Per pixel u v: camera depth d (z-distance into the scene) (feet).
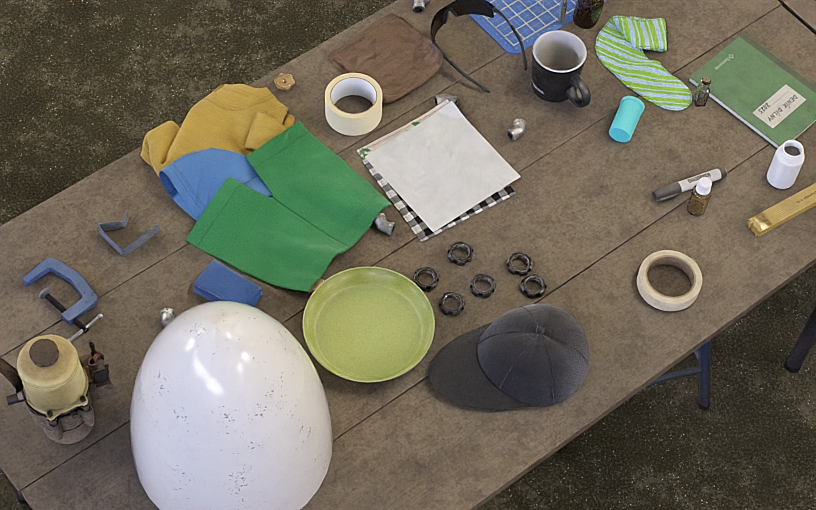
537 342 7.531
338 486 7.434
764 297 8.090
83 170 11.530
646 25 8.960
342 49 8.830
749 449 10.484
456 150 8.476
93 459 7.470
